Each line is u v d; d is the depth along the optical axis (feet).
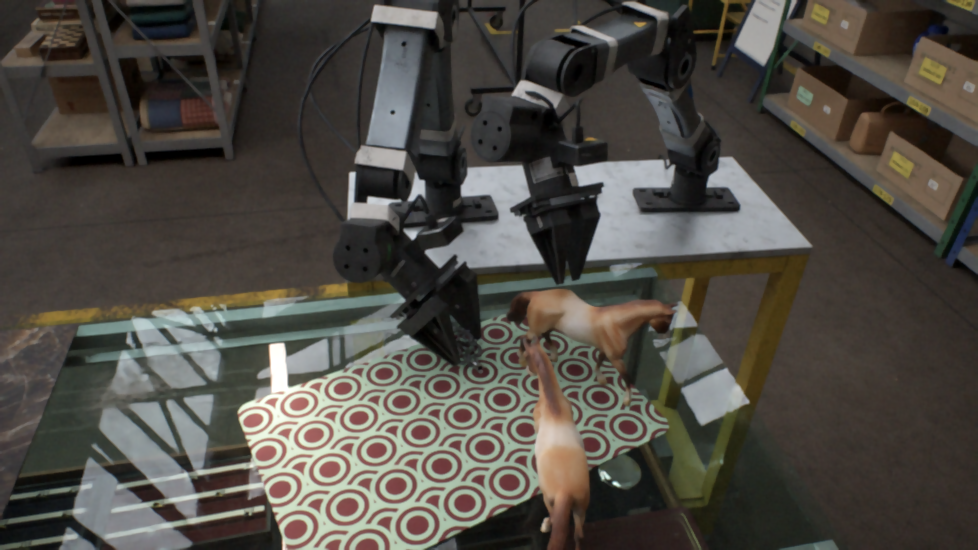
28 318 7.889
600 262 3.857
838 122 11.478
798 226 10.045
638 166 4.750
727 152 11.898
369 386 3.015
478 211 4.146
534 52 2.779
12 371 3.016
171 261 8.850
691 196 4.250
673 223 4.175
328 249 9.181
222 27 14.254
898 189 10.354
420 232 2.871
